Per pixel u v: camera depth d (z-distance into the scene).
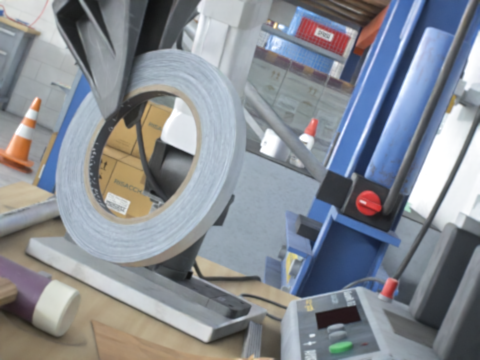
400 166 1.534
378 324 1.000
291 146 1.604
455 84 1.585
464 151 1.509
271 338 1.157
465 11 1.515
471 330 0.918
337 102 5.437
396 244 1.566
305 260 1.659
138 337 0.933
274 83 5.443
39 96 11.007
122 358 0.847
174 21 0.653
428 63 1.566
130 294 1.035
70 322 0.849
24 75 10.999
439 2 1.684
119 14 0.645
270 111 1.602
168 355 0.914
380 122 1.700
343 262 1.717
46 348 0.796
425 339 1.016
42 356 0.773
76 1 0.656
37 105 7.649
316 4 6.102
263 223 2.275
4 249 1.049
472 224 1.109
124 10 0.630
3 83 10.436
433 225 2.357
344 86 5.430
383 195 1.573
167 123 1.071
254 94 1.601
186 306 1.054
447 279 1.106
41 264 1.054
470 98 2.464
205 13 1.013
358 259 1.715
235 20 1.002
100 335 0.884
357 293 1.174
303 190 2.268
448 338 0.925
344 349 0.919
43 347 0.795
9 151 7.632
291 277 1.787
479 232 1.110
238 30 1.008
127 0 0.628
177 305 1.042
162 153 1.079
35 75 10.994
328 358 0.906
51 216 1.256
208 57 1.027
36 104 7.647
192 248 1.114
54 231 1.241
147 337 0.951
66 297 0.824
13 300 0.822
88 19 0.664
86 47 0.659
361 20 5.849
